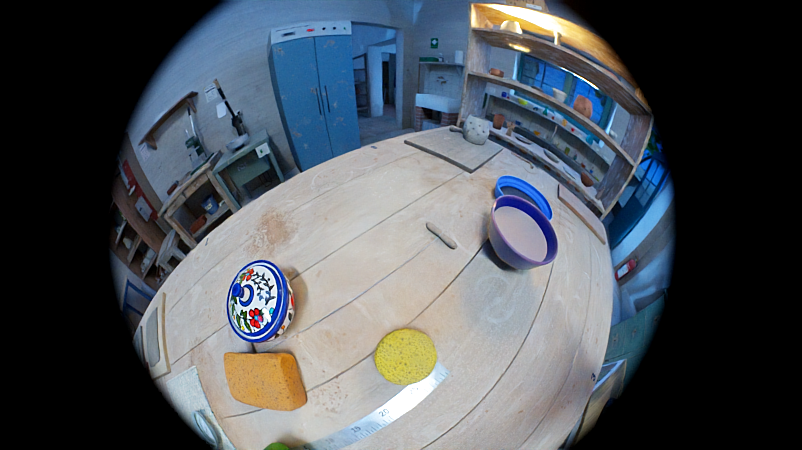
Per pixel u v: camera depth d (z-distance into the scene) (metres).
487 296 0.208
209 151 0.932
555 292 0.190
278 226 0.300
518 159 0.544
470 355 0.155
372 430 0.088
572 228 0.290
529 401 0.078
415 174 0.410
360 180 0.394
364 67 2.576
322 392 0.121
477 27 0.285
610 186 0.273
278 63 0.646
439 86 1.919
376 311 0.203
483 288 0.217
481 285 0.221
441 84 1.771
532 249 0.198
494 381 0.122
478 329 0.178
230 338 0.139
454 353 0.160
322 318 0.186
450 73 1.623
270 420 0.064
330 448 0.055
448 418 0.096
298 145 1.356
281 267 0.240
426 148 0.489
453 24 0.902
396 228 0.295
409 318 0.196
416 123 2.428
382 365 0.137
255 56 0.610
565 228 0.290
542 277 0.215
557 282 0.202
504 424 0.064
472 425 0.080
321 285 0.225
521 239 0.211
